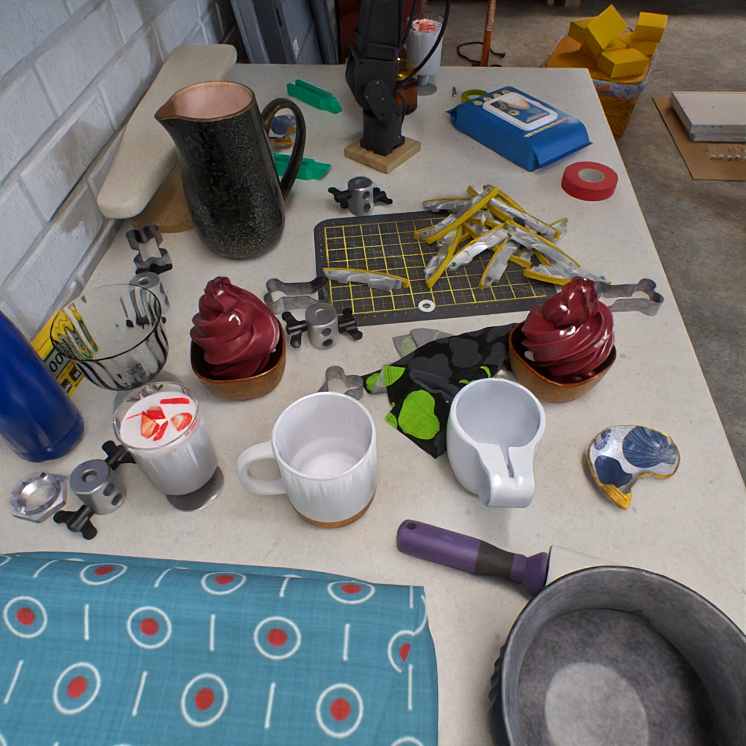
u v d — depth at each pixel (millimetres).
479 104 932
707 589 472
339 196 785
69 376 608
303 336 668
